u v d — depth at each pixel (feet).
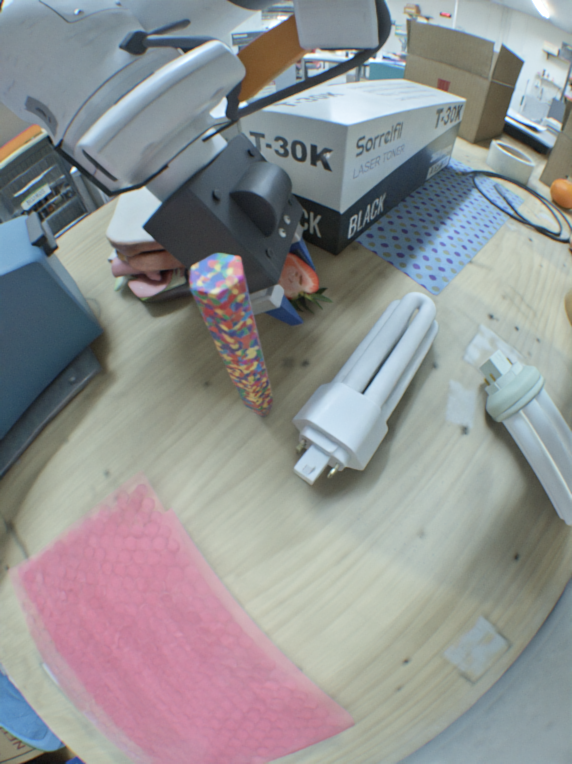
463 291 0.806
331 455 0.506
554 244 0.957
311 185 0.695
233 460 0.616
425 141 0.817
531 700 0.220
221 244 0.488
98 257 0.935
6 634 0.353
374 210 0.863
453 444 0.614
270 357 0.720
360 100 0.615
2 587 0.429
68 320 0.623
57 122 0.249
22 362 0.564
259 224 0.516
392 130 0.620
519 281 0.835
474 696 0.330
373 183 0.742
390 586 0.492
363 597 0.486
